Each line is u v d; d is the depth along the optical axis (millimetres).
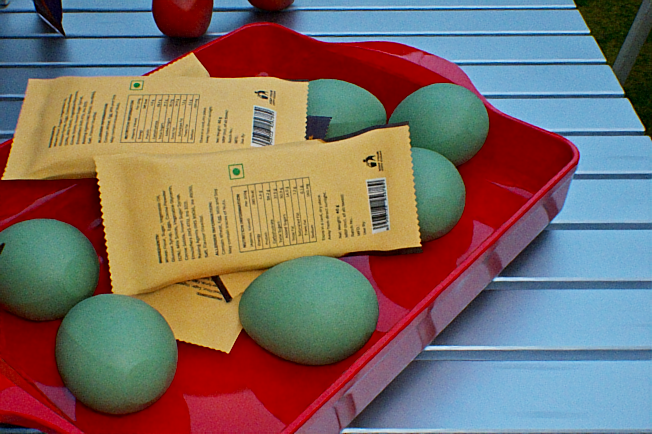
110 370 381
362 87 625
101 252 518
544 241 536
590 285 511
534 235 510
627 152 615
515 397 436
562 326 476
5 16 810
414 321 407
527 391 439
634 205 564
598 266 516
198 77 488
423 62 591
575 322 479
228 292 452
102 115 471
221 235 429
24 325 469
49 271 434
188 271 431
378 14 806
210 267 432
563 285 511
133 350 385
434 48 749
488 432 420
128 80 486
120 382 382
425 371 451
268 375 438
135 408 395
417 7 820
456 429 421
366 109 565
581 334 471
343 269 419
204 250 429
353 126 560
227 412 419
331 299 405
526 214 472
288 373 439
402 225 462
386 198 455
